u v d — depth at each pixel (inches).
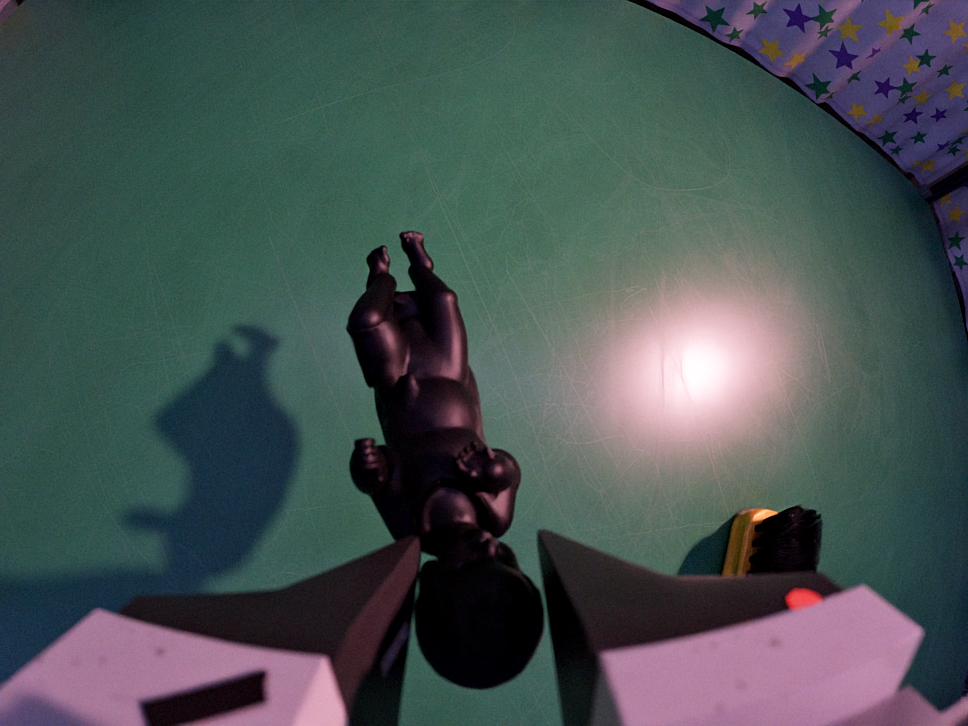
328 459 8.17
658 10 17.60
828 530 10.11
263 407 8.15
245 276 8.69
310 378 8.48
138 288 8.11
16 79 8.49
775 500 9.93
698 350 10.47
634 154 11.80
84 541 6.58
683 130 12.71
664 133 12.42
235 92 9.81
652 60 13.62
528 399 9.25
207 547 7.24
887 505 10.95
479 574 3.31
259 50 10.34
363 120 10.25
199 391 7.94
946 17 8.81
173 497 7.32
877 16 10.75
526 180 10.68
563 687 2.30
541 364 9.50
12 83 8.42
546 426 9.18
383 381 5.19
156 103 9.28
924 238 16.54
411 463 4.71
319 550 7.70
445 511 4.43
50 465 6.75
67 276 7.75
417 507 4.37
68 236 7.95
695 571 9.01
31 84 8.58
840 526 10.25
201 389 7.96
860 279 13.27
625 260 10.66
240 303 8.54
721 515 9.49
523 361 9.43
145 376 7.74
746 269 11.62
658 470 9.44
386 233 9.56
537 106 11.52
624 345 10.03
